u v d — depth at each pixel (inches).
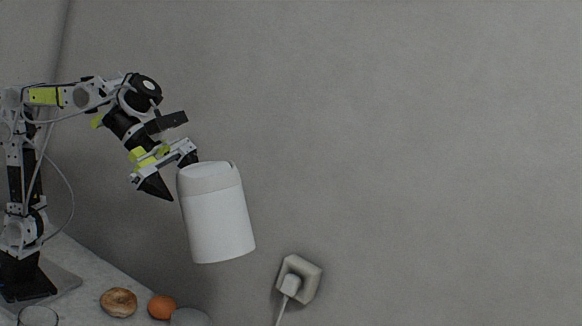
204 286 72.30
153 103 55.22
